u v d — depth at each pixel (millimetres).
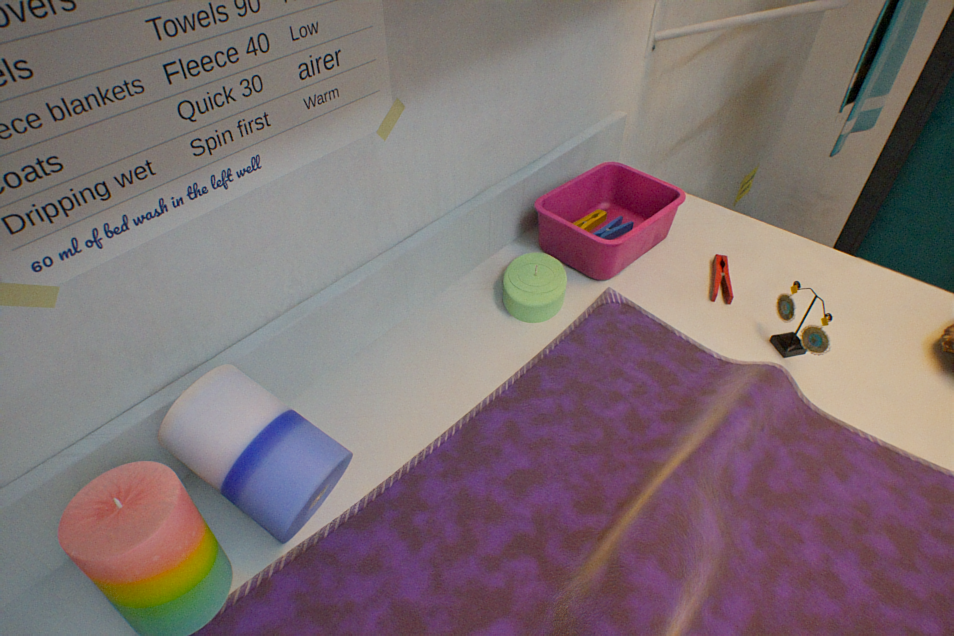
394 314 593
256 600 398
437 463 480
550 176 712
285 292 491
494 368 562
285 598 400
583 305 629
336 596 401
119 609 353
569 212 722
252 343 470
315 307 503
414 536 434
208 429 392
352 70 441
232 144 393
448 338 591
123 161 344
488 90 577
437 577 411
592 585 380
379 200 529
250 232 437
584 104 733
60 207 329
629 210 749
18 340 344
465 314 617
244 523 443
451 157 579
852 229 1668
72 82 306
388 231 557
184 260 405
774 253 701
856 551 427
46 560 405
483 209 632
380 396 535
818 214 1699
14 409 360
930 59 1362
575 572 408
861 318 618
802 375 558
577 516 445
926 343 591
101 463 405
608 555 392
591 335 591
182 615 366
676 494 417
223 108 377
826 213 1683
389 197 537
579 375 551
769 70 1294
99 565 318
